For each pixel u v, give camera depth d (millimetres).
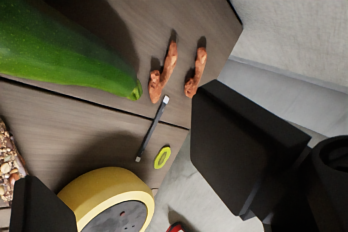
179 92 283
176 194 1705
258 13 229
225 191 62
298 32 229
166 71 233
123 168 311
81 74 155
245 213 59
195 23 221
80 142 243
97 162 285
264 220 51
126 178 281
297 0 182
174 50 218
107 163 300
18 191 59
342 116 841
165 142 352
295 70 339
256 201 51
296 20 210
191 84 267
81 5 152
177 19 205
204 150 64
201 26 228
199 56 246
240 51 373
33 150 213
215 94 50
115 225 326
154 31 200
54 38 127
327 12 179
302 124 944
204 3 211
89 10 157
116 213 297
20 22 110
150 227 2092
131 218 344
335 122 861
